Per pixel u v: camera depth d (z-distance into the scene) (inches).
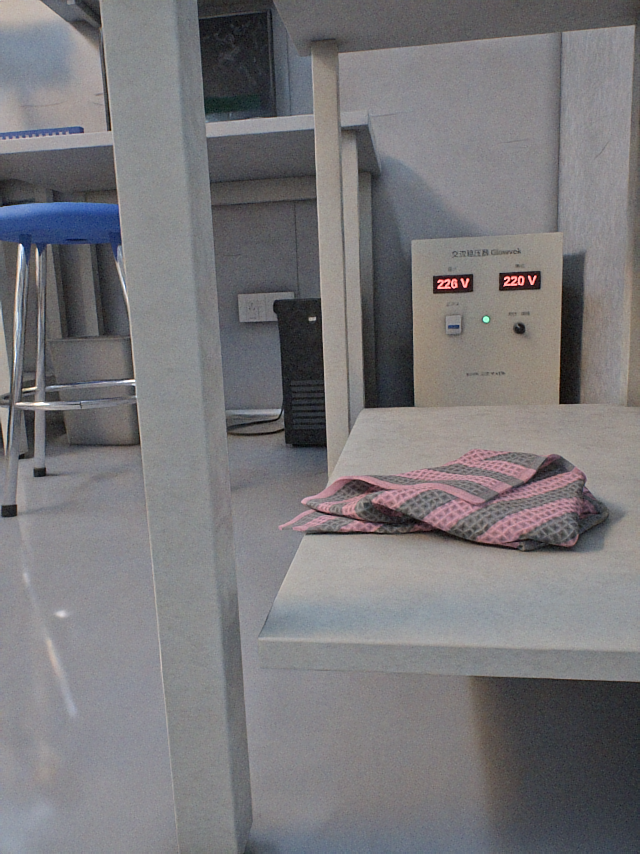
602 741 21.60
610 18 40.62
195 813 16.60
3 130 83.54
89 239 52.01
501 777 20.19
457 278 65.32
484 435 36.68
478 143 76.37
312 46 42.14
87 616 31.98
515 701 23.91
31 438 77.86
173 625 15.70
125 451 68.58
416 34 41.82
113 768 21.32
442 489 21.70
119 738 22.79
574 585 17.61
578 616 15.93
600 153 58.99
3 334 64.47
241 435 74.34
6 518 47.83
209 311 15.00
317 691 25.04
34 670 27.35
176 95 13.44
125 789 20.36
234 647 16.61
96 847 18.21
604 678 14.59
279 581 35.05
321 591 17.90
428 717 23.21
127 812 19.43
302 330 64.41
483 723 22.76
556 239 63.59
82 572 37.38
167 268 14.13
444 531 22.04
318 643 15.36
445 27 40.92
